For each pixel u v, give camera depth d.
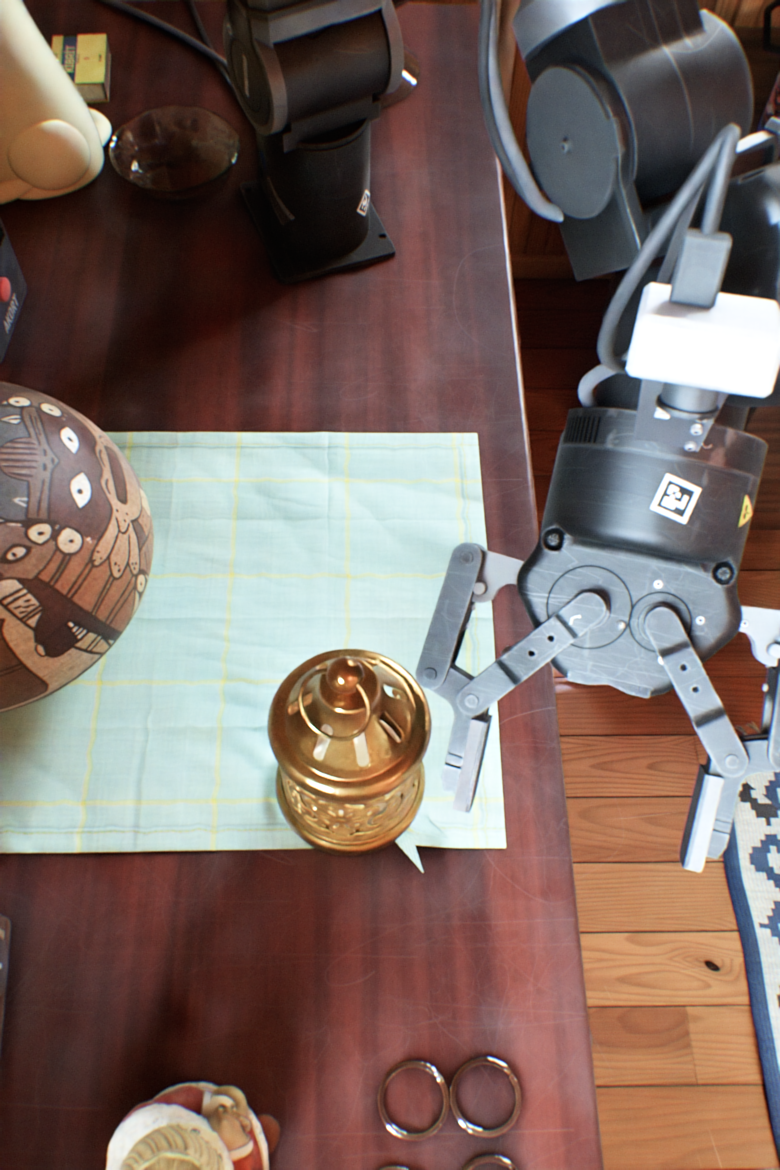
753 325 0.252
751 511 0.368
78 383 0.607
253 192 0.682
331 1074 0.432
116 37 0.765
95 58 0.728
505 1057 0.436
